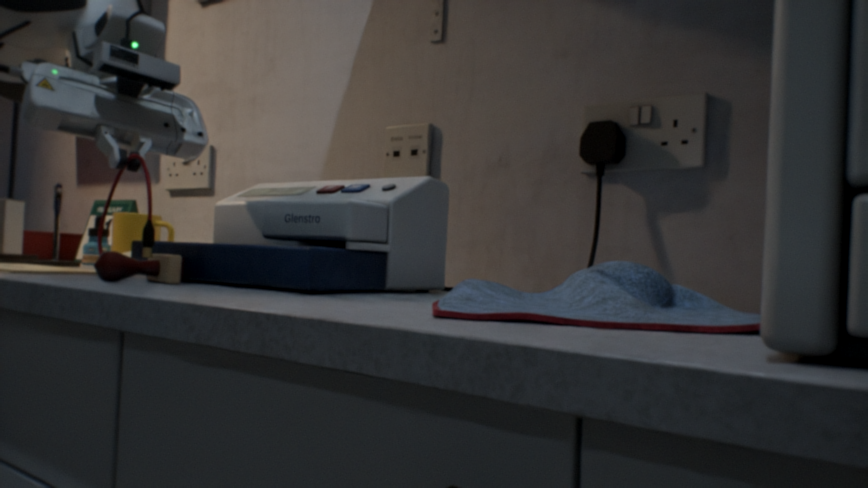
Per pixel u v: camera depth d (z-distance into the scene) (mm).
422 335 350
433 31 995
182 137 819
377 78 1062
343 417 408
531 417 333
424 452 371
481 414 350
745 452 276
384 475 387
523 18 910
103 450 569
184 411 504
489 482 346
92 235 1230
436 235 772
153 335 497
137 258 786
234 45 1280
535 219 887
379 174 1052
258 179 1225
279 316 417
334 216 667
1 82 851
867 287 268
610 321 424
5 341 690
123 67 748
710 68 765
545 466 328
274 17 1214
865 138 272
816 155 282
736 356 307
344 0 1111
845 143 281
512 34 919
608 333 387
